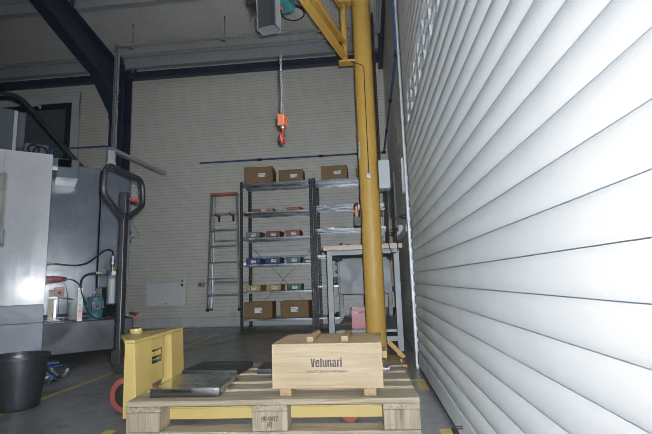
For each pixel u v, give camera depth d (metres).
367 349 1.783
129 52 6.815
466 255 1.403
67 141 6.930
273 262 5.839
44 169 3.672
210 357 3.682
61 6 5.532
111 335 3.855
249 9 6.039
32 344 3.463
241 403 1.757
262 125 6.668
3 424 2.017
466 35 1.272
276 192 6.497
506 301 1.016
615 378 0.574
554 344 0.769
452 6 1.451
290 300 6.069
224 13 6.099
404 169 3.132
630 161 0.521
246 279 6.351
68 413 2.161
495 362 1.130
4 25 6.248
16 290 3.450
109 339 3.842
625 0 0.516
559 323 0.737
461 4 1.322
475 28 1.179
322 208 6.060
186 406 1.907
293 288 5.772
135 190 6.711
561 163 0.702
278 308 6.249
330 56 6.564
